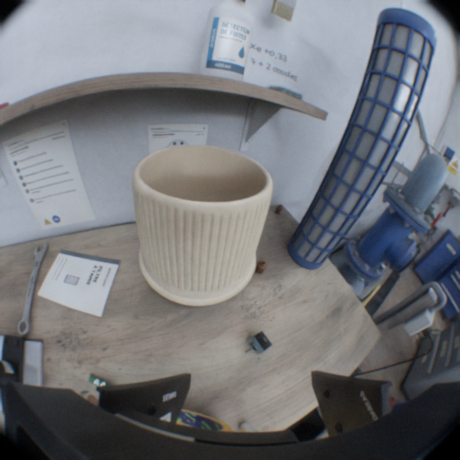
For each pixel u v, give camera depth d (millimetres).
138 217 227
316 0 148
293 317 336
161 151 280
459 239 945
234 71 216
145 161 245
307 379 232
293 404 195
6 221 248
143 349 243
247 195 353
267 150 492
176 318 302
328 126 493
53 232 370
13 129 148
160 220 193
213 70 208
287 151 520
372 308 1211
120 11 112
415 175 308
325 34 235
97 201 388
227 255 233
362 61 305
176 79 163
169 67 245
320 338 300
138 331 265
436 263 1269
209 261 229
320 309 355
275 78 328
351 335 302
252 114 383
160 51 212
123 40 164
